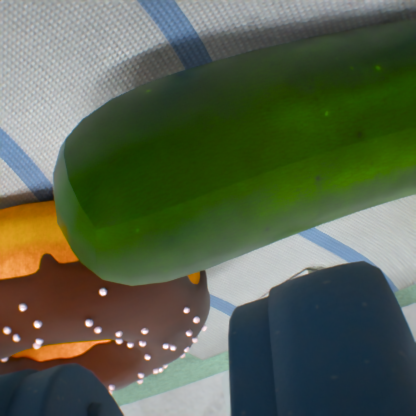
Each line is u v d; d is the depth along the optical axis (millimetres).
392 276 373
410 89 193
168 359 285
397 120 193
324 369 51
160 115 185
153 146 181
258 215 190
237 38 212
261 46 217
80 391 66
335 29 217
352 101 191
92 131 186
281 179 188
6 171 243
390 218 321
